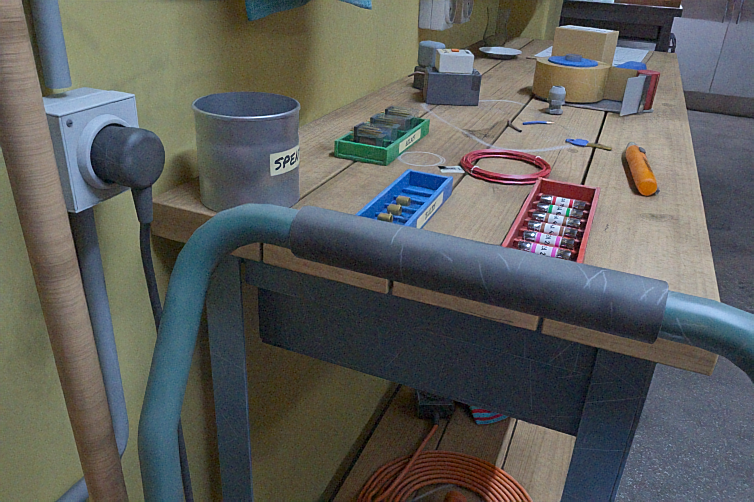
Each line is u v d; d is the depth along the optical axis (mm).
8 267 419
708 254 485
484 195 575
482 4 1470
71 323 382
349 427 1201
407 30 1037
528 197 526
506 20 1639
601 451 487
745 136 4239
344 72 844
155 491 401
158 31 503
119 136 396
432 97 880
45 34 390
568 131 792
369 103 873
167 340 382
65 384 400
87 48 441
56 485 504
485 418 1291
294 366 896
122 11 464
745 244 2637
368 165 634
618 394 462
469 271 321
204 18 552
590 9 3228
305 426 986
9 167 339
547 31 1656
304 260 488
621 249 485
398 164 642
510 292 315
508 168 648
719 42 4591
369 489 1105
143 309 558
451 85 873
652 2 3163
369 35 896
